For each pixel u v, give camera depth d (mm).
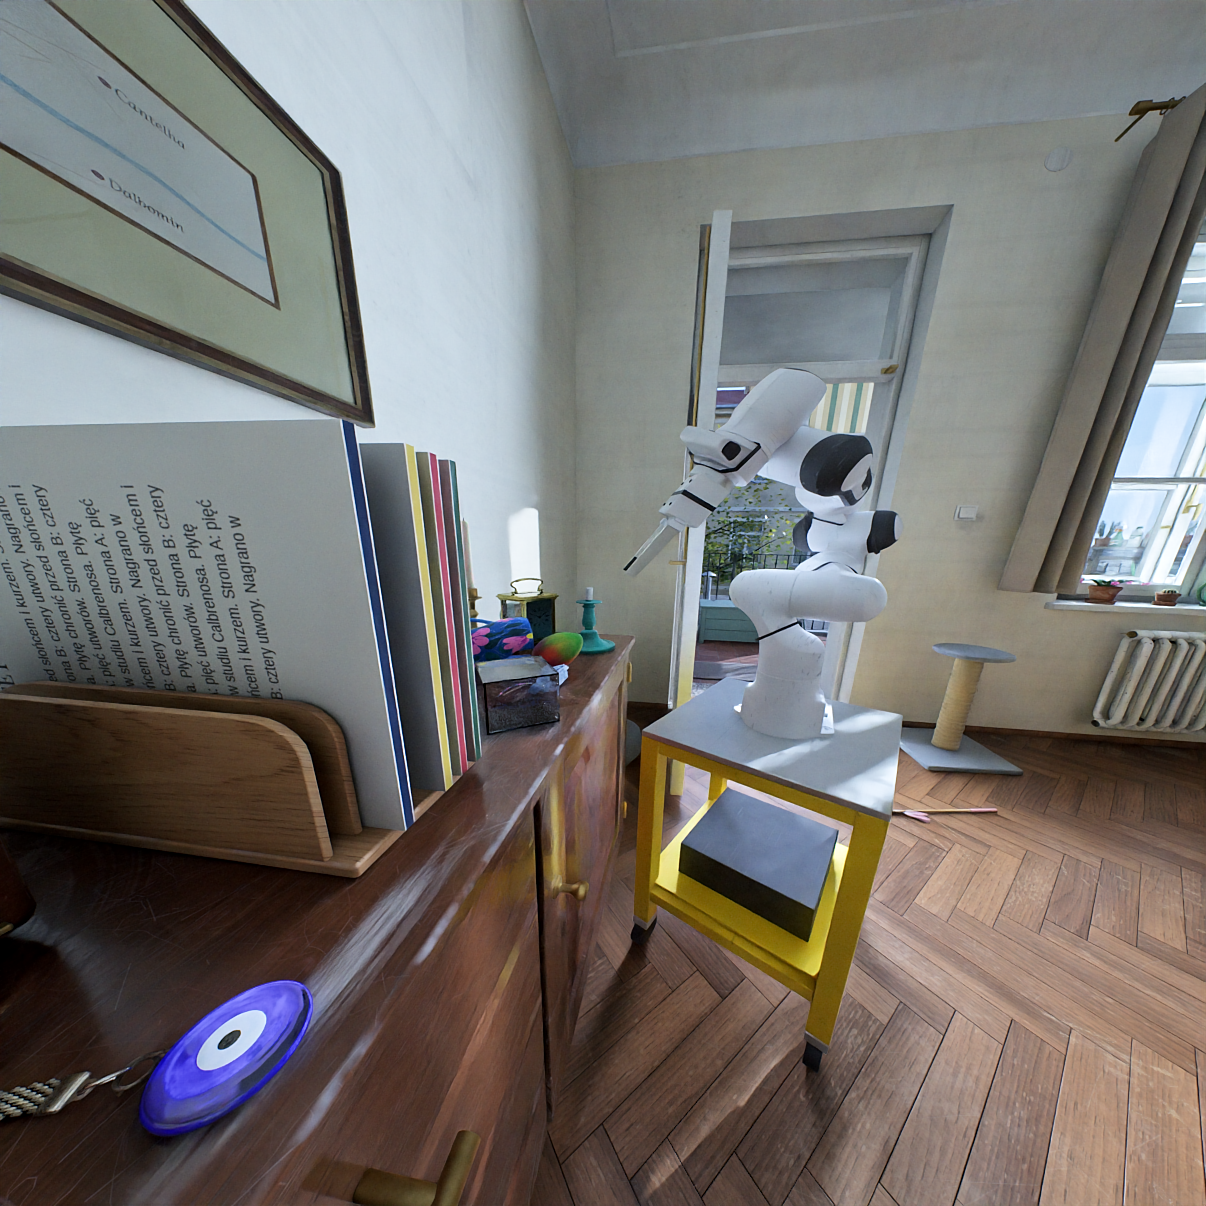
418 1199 162
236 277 448
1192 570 1704
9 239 302
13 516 222
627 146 1462
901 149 1374
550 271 1360
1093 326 1336
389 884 220
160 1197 114
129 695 236
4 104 296
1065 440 1405
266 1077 137
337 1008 161
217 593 218
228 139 431
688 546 1095
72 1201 113
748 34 1209
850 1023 708
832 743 675
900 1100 610
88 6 331
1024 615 1734
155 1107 128
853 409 3319
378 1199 163
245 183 450
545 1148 553
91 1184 116
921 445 1610
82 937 187
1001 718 1872
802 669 666
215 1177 118
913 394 1571
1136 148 1298
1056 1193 524
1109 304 1295
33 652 249
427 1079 212
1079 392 1369
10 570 233
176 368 417
